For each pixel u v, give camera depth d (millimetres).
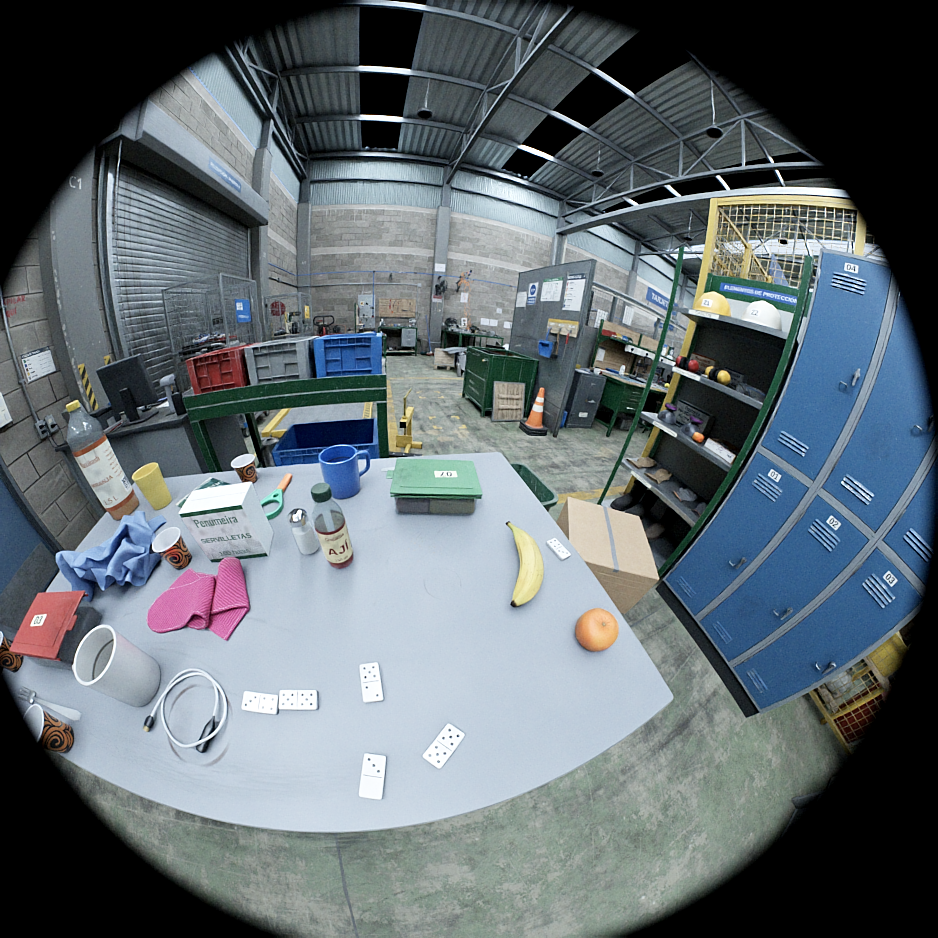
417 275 6429
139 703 119
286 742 167
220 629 248
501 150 3666
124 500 348
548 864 246
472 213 5517
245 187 1634
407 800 141
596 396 2969
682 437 1016
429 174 4544
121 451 785
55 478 578
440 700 238
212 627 246
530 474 1152
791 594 442
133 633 188
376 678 246
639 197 4093
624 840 255
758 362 729
